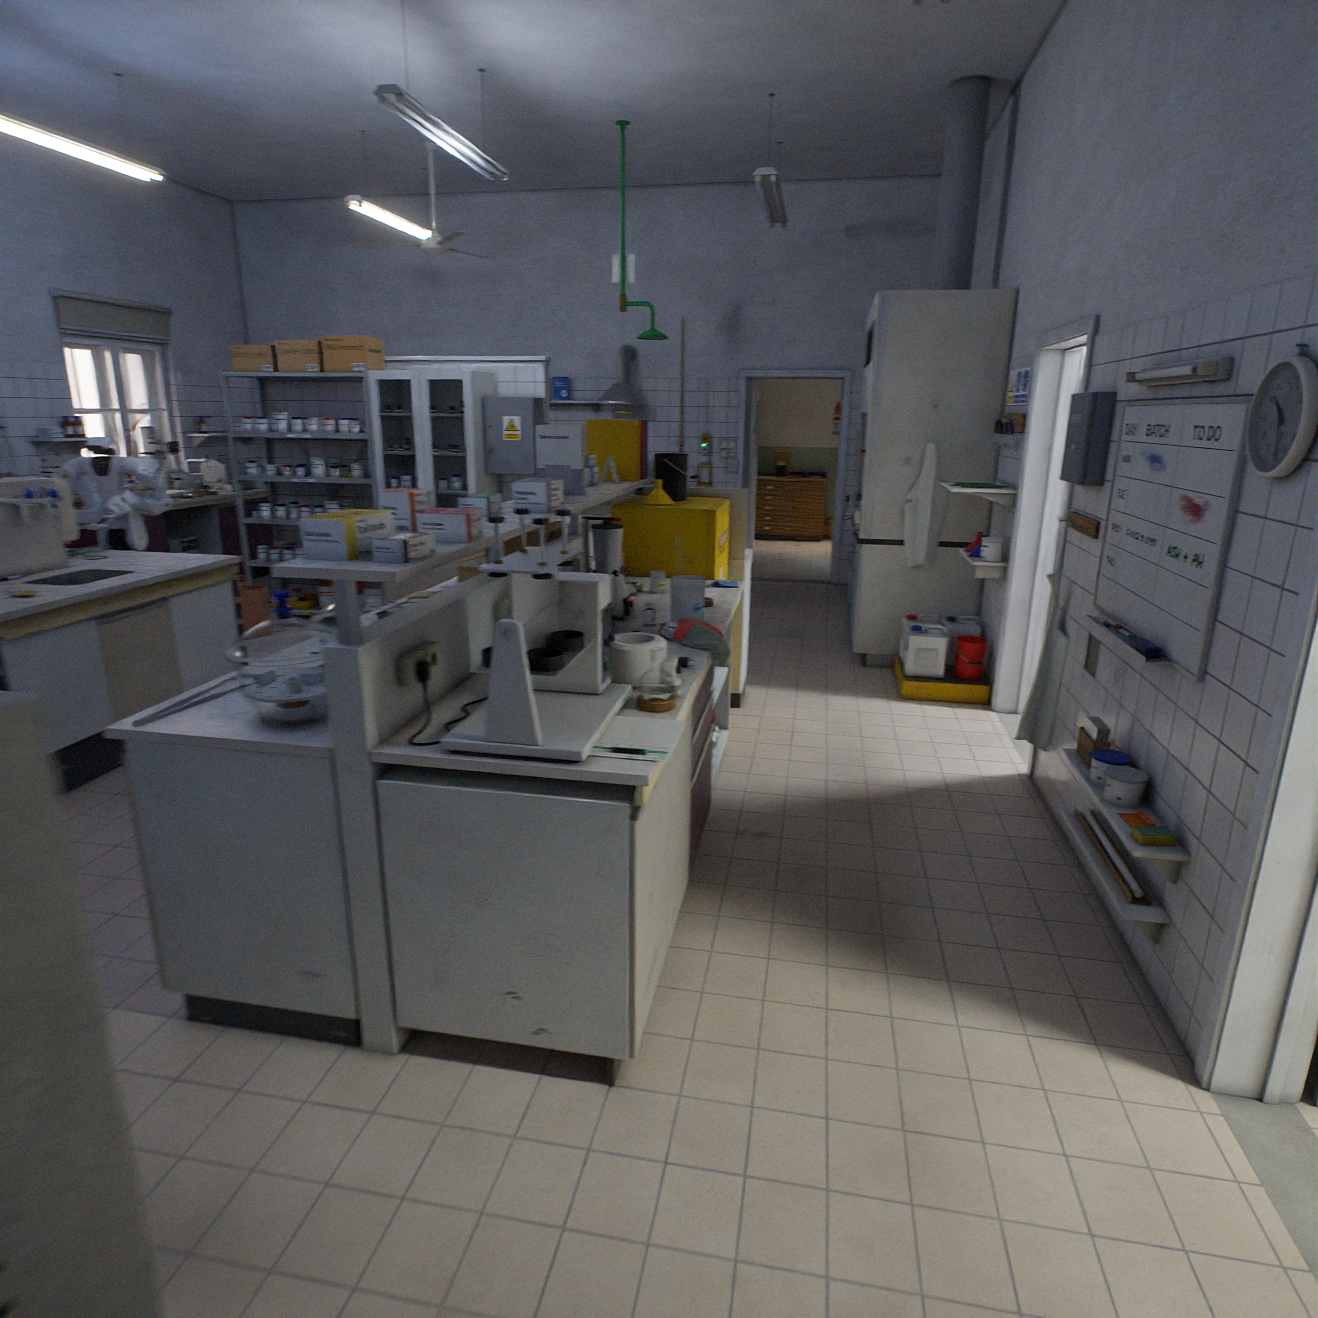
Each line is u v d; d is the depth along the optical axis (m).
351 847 2.162
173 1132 2.069
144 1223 0.616
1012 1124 2.119
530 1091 2.205
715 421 8.601
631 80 5.562
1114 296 3.397
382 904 2.193
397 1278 1.727
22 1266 0.517
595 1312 1.666
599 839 2.021
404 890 2.167
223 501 8.165
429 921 2.178
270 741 2.125
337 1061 2.299
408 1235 1.817
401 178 7.981
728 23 4.733
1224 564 2.320
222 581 4.718
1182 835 2.479
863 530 5.701
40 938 0.516
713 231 8.139
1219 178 2.520
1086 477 3.376
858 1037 2.409
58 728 3.742
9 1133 0.503
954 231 5.681
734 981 2.640
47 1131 0.529
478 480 6.266
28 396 6.794
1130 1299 1.701
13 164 6.562
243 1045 2.353
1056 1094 2.213
